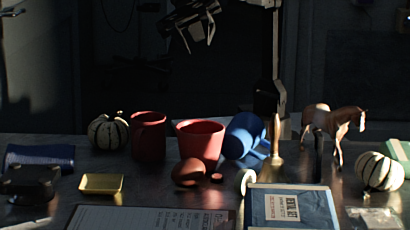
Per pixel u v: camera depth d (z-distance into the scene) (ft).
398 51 12.377
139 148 5.728
